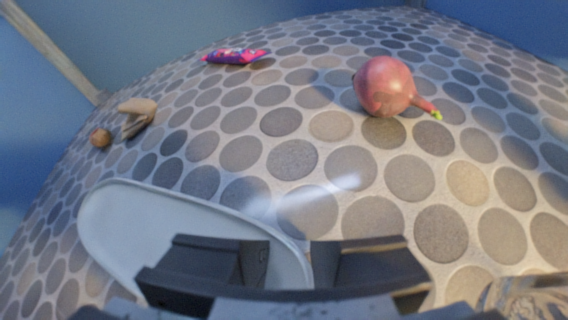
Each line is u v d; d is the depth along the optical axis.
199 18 0.460
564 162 0.117
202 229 0.160
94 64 0.438
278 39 0.421
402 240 0.053
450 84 0.227
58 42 0.341
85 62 0.419
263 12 0.497
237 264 0.051
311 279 0.107
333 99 0.245
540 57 0.237
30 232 0.206
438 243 0.120
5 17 0.220
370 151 0.187
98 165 0.276
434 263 0.112
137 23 0.405
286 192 0.178
